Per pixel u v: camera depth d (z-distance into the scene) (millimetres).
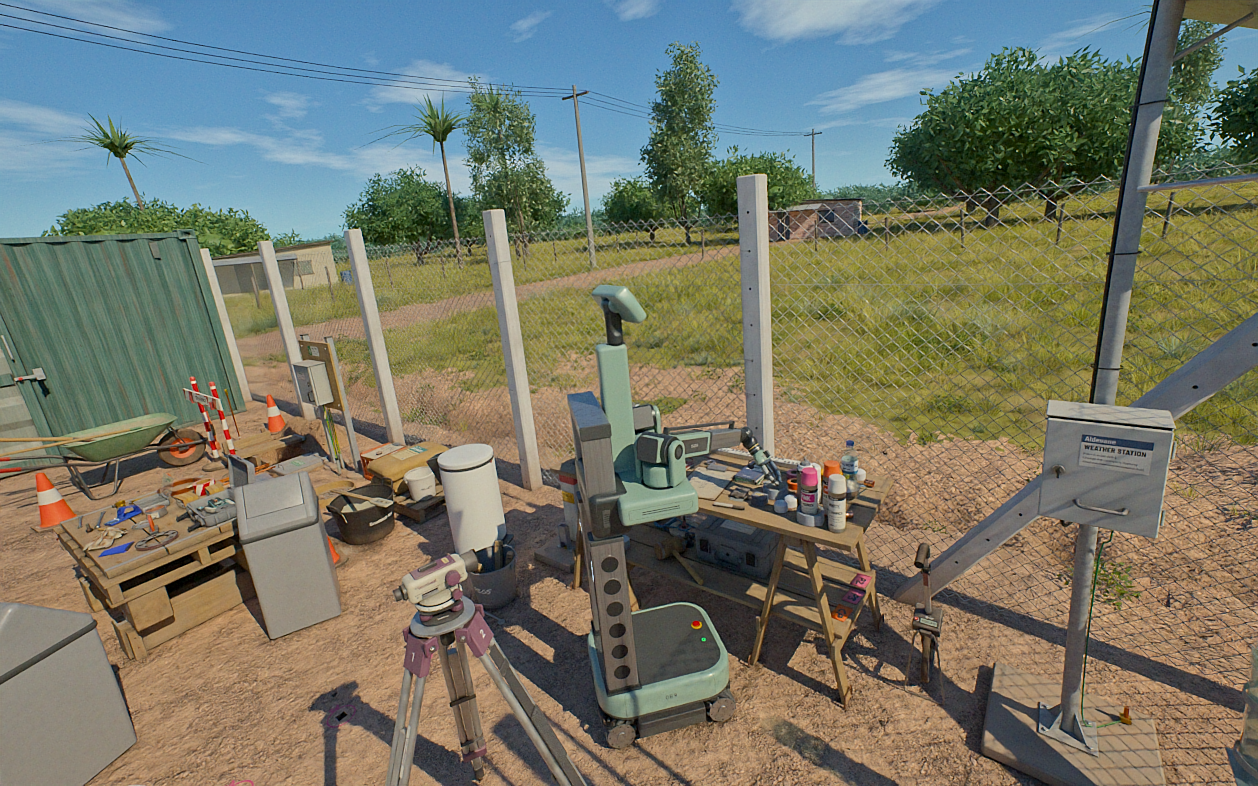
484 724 2439
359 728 2487
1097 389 1803
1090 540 1915
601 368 2066
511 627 3023
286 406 7855
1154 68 1552
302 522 3052
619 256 31989
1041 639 2625
